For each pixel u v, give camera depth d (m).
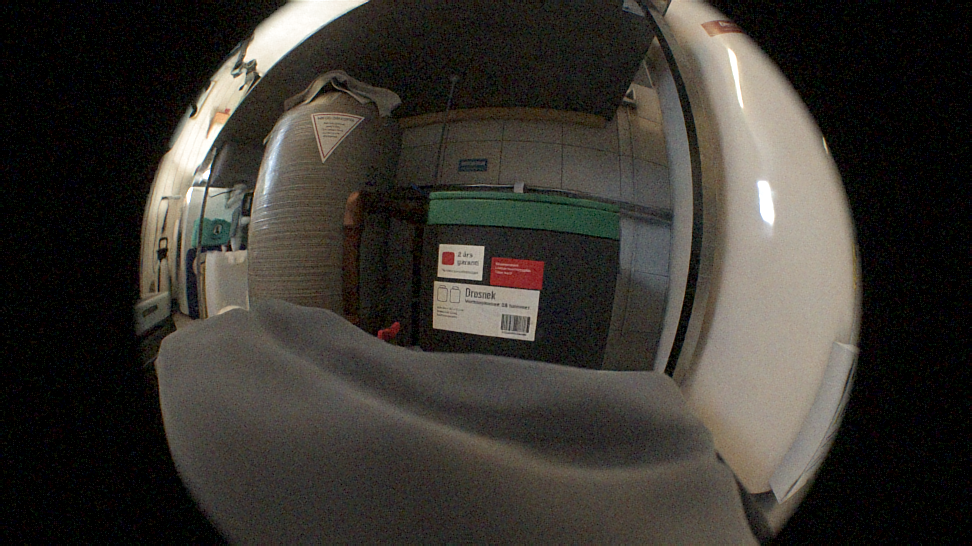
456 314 0.375
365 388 0.114
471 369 0.152
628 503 0.053
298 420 0.062
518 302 0.357
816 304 0.081
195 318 0.521
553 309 0.353
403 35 0.260
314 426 0.062
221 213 0.706
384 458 0.059
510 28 0.268
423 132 0.724
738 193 0.187
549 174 0.694
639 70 0.531
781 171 0.099
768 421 0.129
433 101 0.604
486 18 0.234
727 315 0.229
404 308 0.839
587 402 0.111
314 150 0.287
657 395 0.123
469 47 0.342
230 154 0.371
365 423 0.072
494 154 0.707
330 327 0.163
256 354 0.091
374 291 0.483
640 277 0.701
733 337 0.215
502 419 0.107
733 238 0.213
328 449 0.055
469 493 0.054
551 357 0.365
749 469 0.129
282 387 0.081
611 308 0.338
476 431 0.103
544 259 0.343
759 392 0.157
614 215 0.315
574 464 0.088
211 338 0.076
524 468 0.072
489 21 0.245
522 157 0.696
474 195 0.342
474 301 0.367
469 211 0.346
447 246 0.360
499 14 0.220
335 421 0.068
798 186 0.078
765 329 0.163
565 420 0.104
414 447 0.067
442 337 0.387
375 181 0.417
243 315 0.126
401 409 0.108
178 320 0.389
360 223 0.290
